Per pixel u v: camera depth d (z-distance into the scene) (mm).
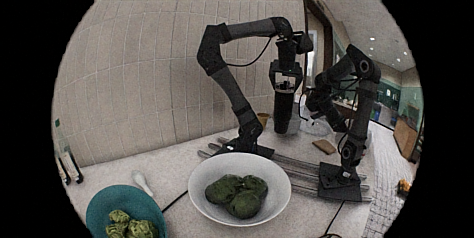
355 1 625
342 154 333
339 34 1833
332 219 227
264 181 347
